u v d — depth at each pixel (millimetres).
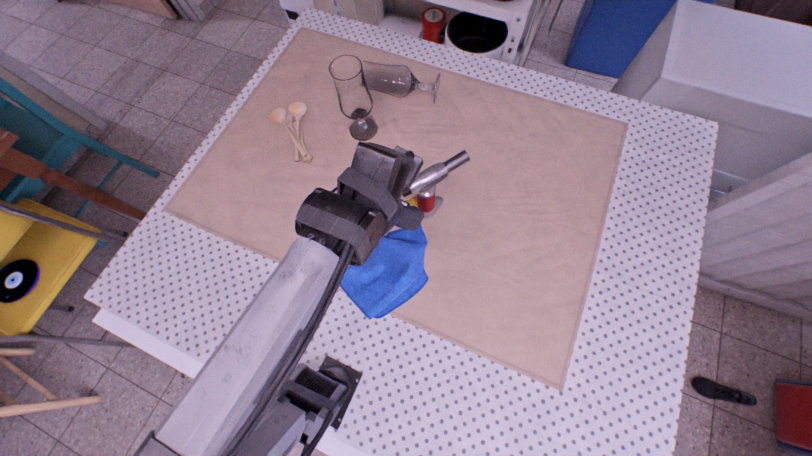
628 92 1130
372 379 597
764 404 1257
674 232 671
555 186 719
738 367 1306
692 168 722
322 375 488
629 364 587
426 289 651
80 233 1066
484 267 661
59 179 1135
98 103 1953
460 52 874
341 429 570
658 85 925
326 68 873
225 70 2005
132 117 1903
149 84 1990
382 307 630
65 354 1438
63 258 1108
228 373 234
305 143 789
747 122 914
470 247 678
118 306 666
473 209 708
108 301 671
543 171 734
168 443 211
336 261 287
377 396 586
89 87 2003
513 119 788
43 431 1332
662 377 578
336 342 623
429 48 884
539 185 722
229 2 2229
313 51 898
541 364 593
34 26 2227
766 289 1279
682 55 924
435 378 593
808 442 1090
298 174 759
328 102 831
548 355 598
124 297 672
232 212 731
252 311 258
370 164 340
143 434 1312
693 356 1328
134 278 686
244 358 240
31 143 1303
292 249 284
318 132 799
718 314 1381
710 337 1350
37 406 1156
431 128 789
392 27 1343
